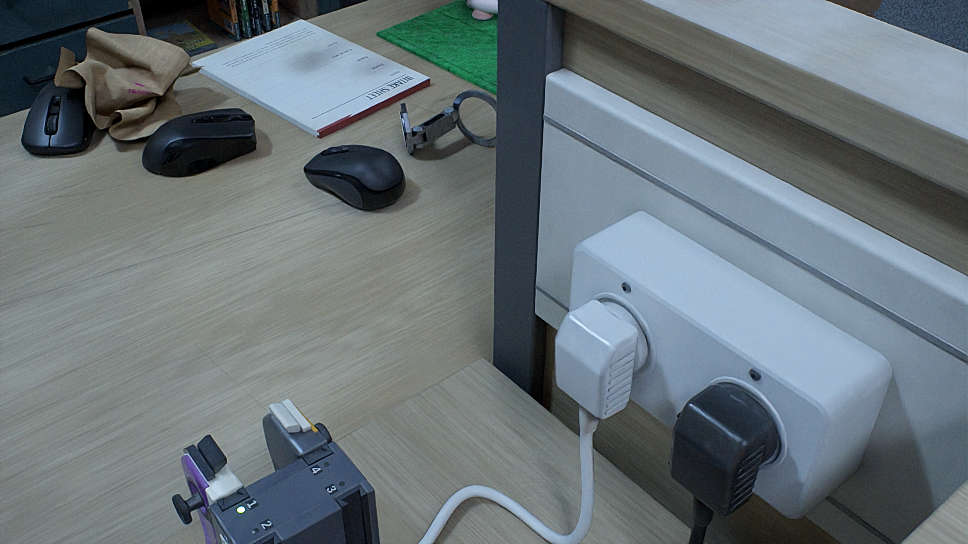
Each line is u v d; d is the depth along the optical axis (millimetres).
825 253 405
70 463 638
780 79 388
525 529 550
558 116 504
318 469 424
